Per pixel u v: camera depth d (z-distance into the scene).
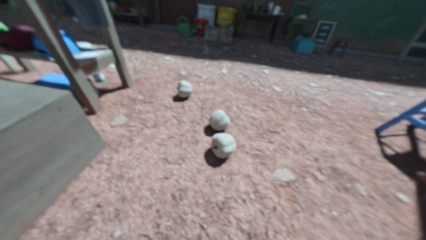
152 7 3.012
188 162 0.641
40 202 0.440
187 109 0.937
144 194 0.525
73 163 0.524
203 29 2.620
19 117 0.363
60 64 0.630
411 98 1.391
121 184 0.545
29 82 0.951
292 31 2.985
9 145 0.353
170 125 0.807
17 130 0.362
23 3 0.483
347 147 0.802
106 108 0.869
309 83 1.429
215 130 0.811
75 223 0.447
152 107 0.918
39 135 0.409
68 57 0.628
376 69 2.054
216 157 0.673
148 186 0.547
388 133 0.928
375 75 1.825
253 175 0.620
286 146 0.768
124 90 1.039
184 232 0.451
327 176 0.650
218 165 0.641
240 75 1.437
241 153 0.705
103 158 0.617
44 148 0.426
